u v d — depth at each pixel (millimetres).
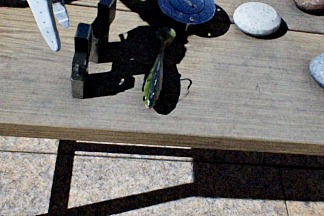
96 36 461
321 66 529
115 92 475
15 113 432
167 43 524
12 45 489
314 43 599
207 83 510
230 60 543
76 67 418
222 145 483
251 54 558
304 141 484
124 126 448
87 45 459
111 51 513
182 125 464
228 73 528
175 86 497
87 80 472
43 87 460
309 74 556
